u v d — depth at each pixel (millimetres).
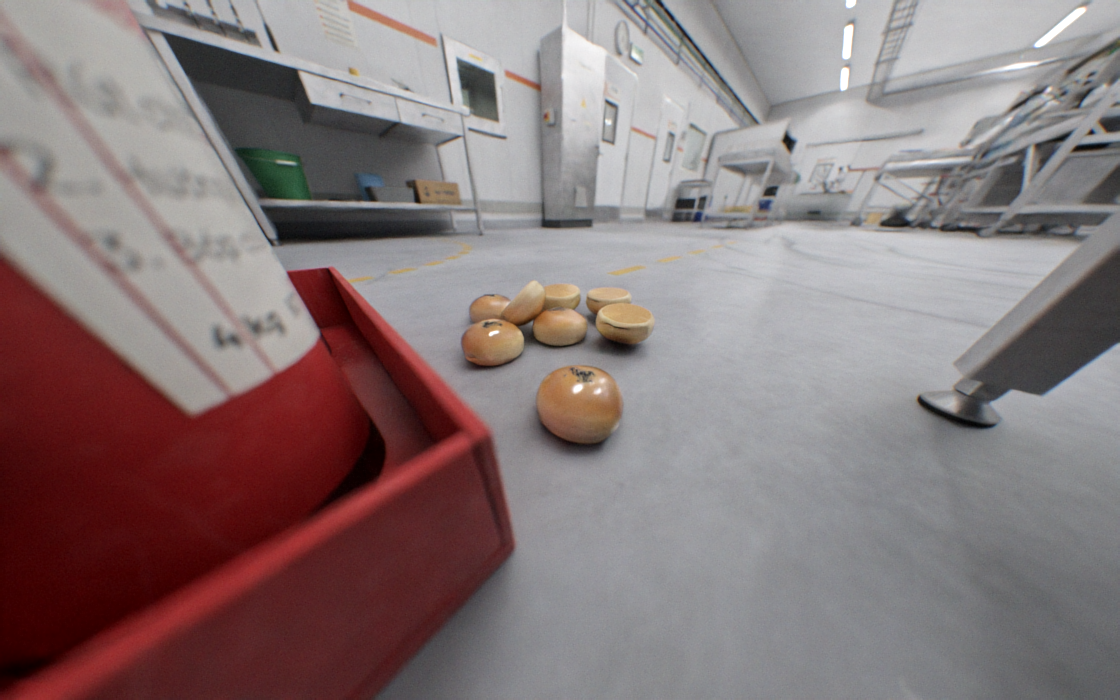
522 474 188
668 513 164
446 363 327
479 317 420
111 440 70
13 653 76
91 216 62
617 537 151
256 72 1314
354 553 67
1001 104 5918
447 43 2106
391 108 1567
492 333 312
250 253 99
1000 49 5515
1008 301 578
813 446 212
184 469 83
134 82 71
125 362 69
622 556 143
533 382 291
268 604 56
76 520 70
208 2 1269
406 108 1616
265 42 1540
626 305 387
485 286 675
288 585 58
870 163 7482
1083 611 124
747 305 543
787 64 6105
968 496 175
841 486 181
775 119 8466
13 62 53
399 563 81
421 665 108
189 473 84
